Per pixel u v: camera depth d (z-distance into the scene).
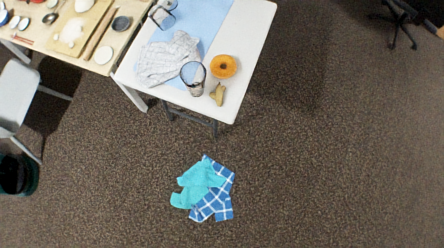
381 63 1.850
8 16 1.120
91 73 1.846
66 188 1.623
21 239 1.505
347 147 1.679
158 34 1.090
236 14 1.116
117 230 1.555
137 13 1.105
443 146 1.657
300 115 1.742
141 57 1.057
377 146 1.676
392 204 1.561
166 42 1.049
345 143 1.687
